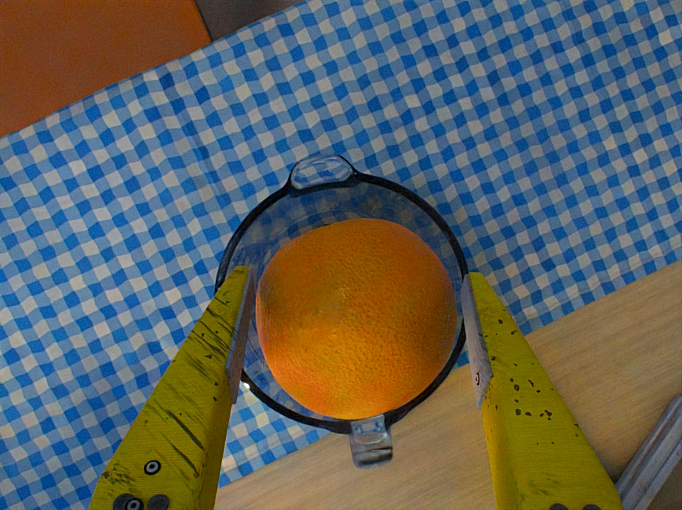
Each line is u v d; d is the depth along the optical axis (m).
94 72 0.705
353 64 0.438
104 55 0.705
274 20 0.431
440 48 0.442
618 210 0.458
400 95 0.441
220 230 0.430
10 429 0.431
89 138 0.424
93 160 0.426
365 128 0.440
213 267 0.429
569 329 0.461
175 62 0.428
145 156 0.425
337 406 0.180
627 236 0.460
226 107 0.432
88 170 0.426
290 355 0.175
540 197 0.453
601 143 0.455
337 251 0.174
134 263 0.432
